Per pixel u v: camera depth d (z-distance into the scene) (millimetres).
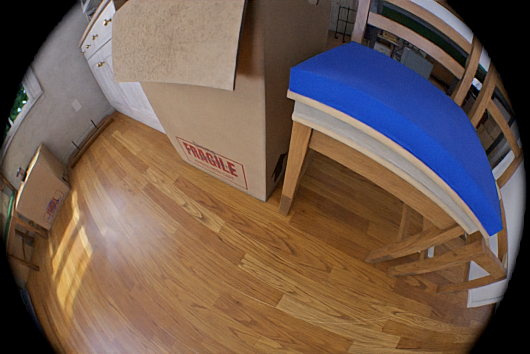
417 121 128
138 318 424
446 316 310
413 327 352
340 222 612
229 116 347
